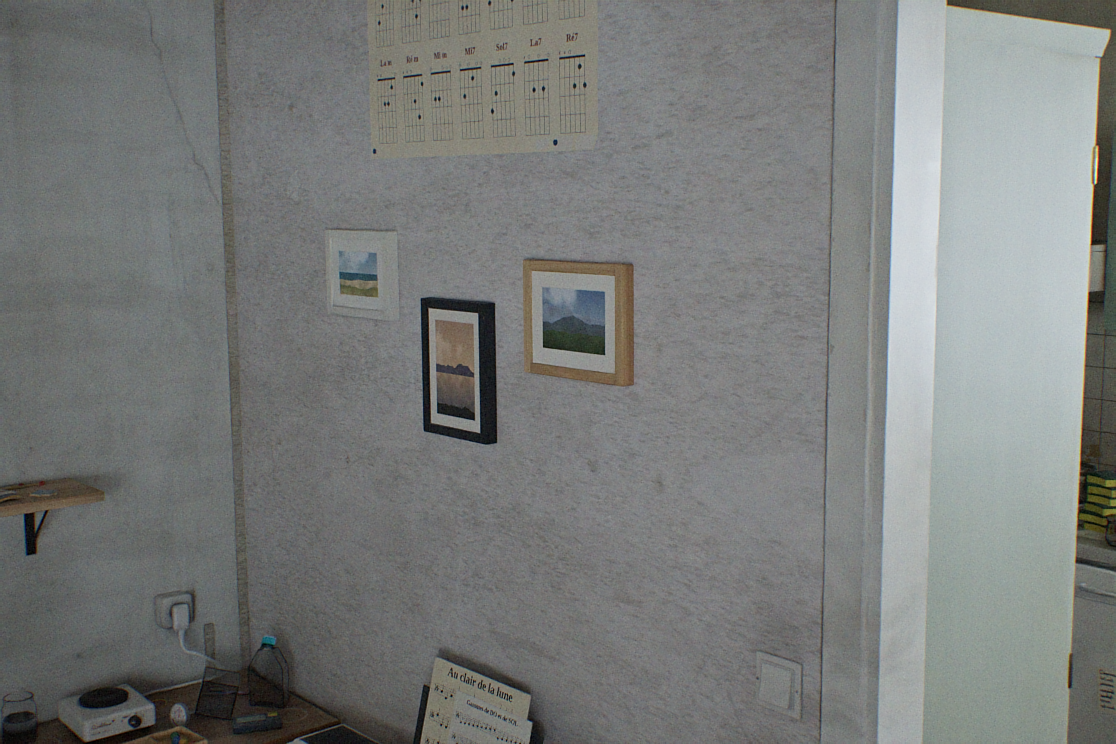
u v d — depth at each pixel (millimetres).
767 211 1864
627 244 2079
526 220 2256
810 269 1817
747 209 1891
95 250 2833
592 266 2105
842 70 1729
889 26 1684
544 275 2202
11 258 2721
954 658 2008
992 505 2037
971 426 1975
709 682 2036
